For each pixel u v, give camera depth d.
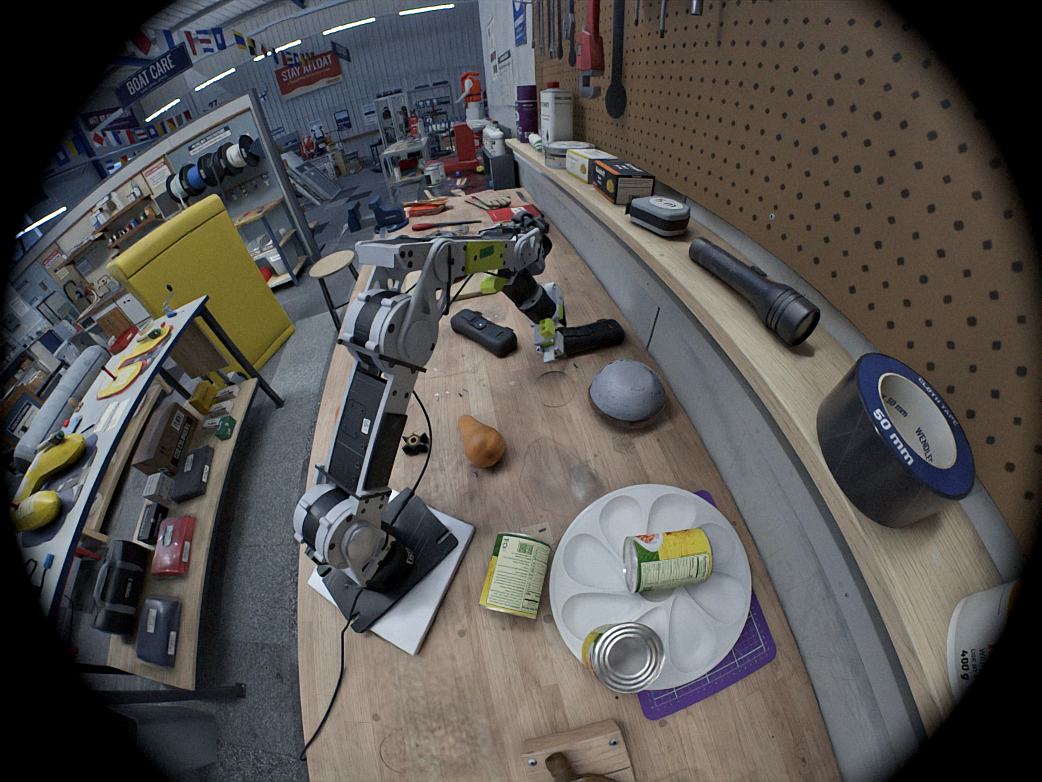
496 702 0.301
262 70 5.257
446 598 0.394
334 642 0.341
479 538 0.452
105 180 1.374
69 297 1.794
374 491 0.305
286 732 0.679
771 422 0.354
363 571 0.327
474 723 0.281
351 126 7.773
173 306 1.273
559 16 0.507
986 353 0.092
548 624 0.368
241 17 3.563
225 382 1.614
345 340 0.282
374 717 0.277
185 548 0.865
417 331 0.292
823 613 0.266
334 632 0.351
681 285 0.300
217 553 1.158
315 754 0.227
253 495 1.393
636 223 0.399
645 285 0.602
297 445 1.605
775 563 0.368
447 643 0.353
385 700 0.295
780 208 0.252
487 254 0.366
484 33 1.424
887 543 0.121
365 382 0.306
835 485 0.155
